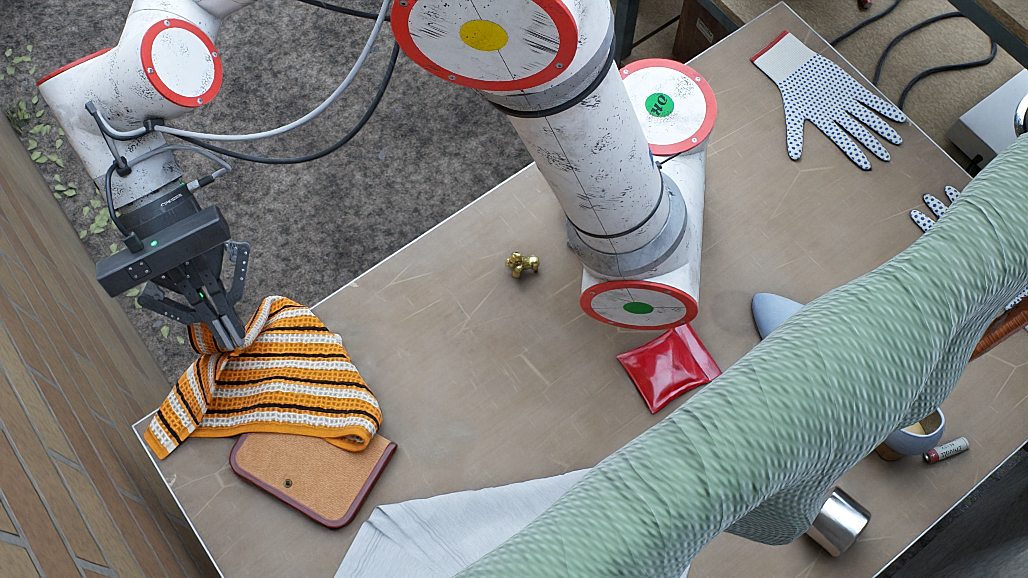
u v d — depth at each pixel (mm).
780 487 249
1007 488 1603
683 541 237
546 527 241
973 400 1078
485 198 1188
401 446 1063
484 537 1015
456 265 1152
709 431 241
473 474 1050
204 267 958
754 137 1220
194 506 1038
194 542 1156
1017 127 1380
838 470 266
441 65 623
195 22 853
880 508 1030
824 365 242
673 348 1096
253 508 1037
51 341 1123
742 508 243
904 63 1506
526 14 566
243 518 1032
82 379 1151
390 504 1029
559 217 1176
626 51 1954
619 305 949
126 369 1504
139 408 1391
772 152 1211
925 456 1044
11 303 1053
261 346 1103
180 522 1154
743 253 1155
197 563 1097
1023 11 1099
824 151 1211
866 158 1200
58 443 876
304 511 1019
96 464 957
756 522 308
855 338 247
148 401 1507
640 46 1988
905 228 1166
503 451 1060
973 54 1512
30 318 1095
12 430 773
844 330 248
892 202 1181
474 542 1014
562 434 1067
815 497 282
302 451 1046
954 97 1479
